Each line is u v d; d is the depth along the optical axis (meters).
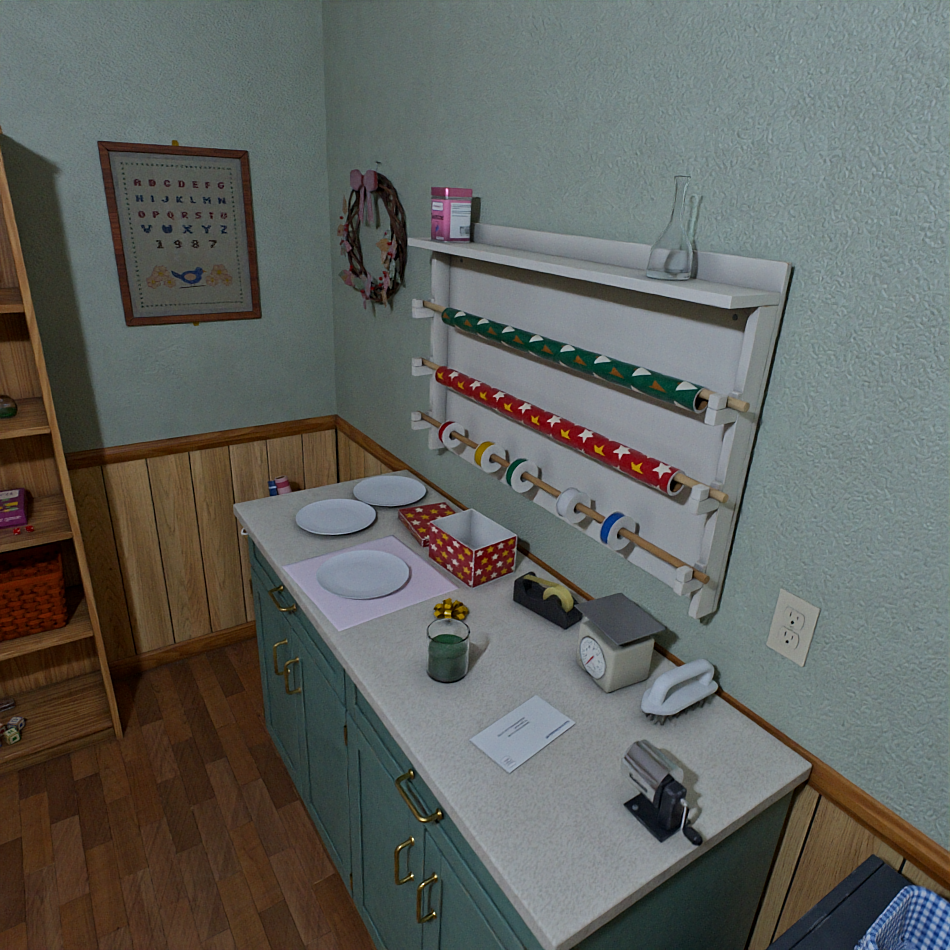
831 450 1.004
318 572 1.547
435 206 1.547
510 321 1.549
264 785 2.108
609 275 1.114
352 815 1.543
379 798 1.378
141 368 2.196
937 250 0.843
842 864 1.117
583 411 1.397
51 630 2.065
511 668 1.292
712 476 1.155
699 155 1.098
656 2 1.112
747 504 1.143
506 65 1.447
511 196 1.513
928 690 0.950
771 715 1.181
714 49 1.042
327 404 2.603
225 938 1.682
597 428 1.372
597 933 0.900
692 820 0.996
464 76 1.575
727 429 1.060
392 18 1.787
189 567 2.529
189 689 2.484
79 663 2.398
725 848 1.048
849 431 0.976
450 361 1.800
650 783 0.959
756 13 0.978
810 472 1.038
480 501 1.862
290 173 2.236
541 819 0.986
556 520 1.592
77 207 1.952
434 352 1.780
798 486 1.059
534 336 1.368
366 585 1.520
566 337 1.399
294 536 1.728
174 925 1.705
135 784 2.090
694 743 1.136
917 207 0.852
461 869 1.080
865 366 0.941
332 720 1.559
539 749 1.106
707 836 0.972
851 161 0.907
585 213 1.333
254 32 2.040
